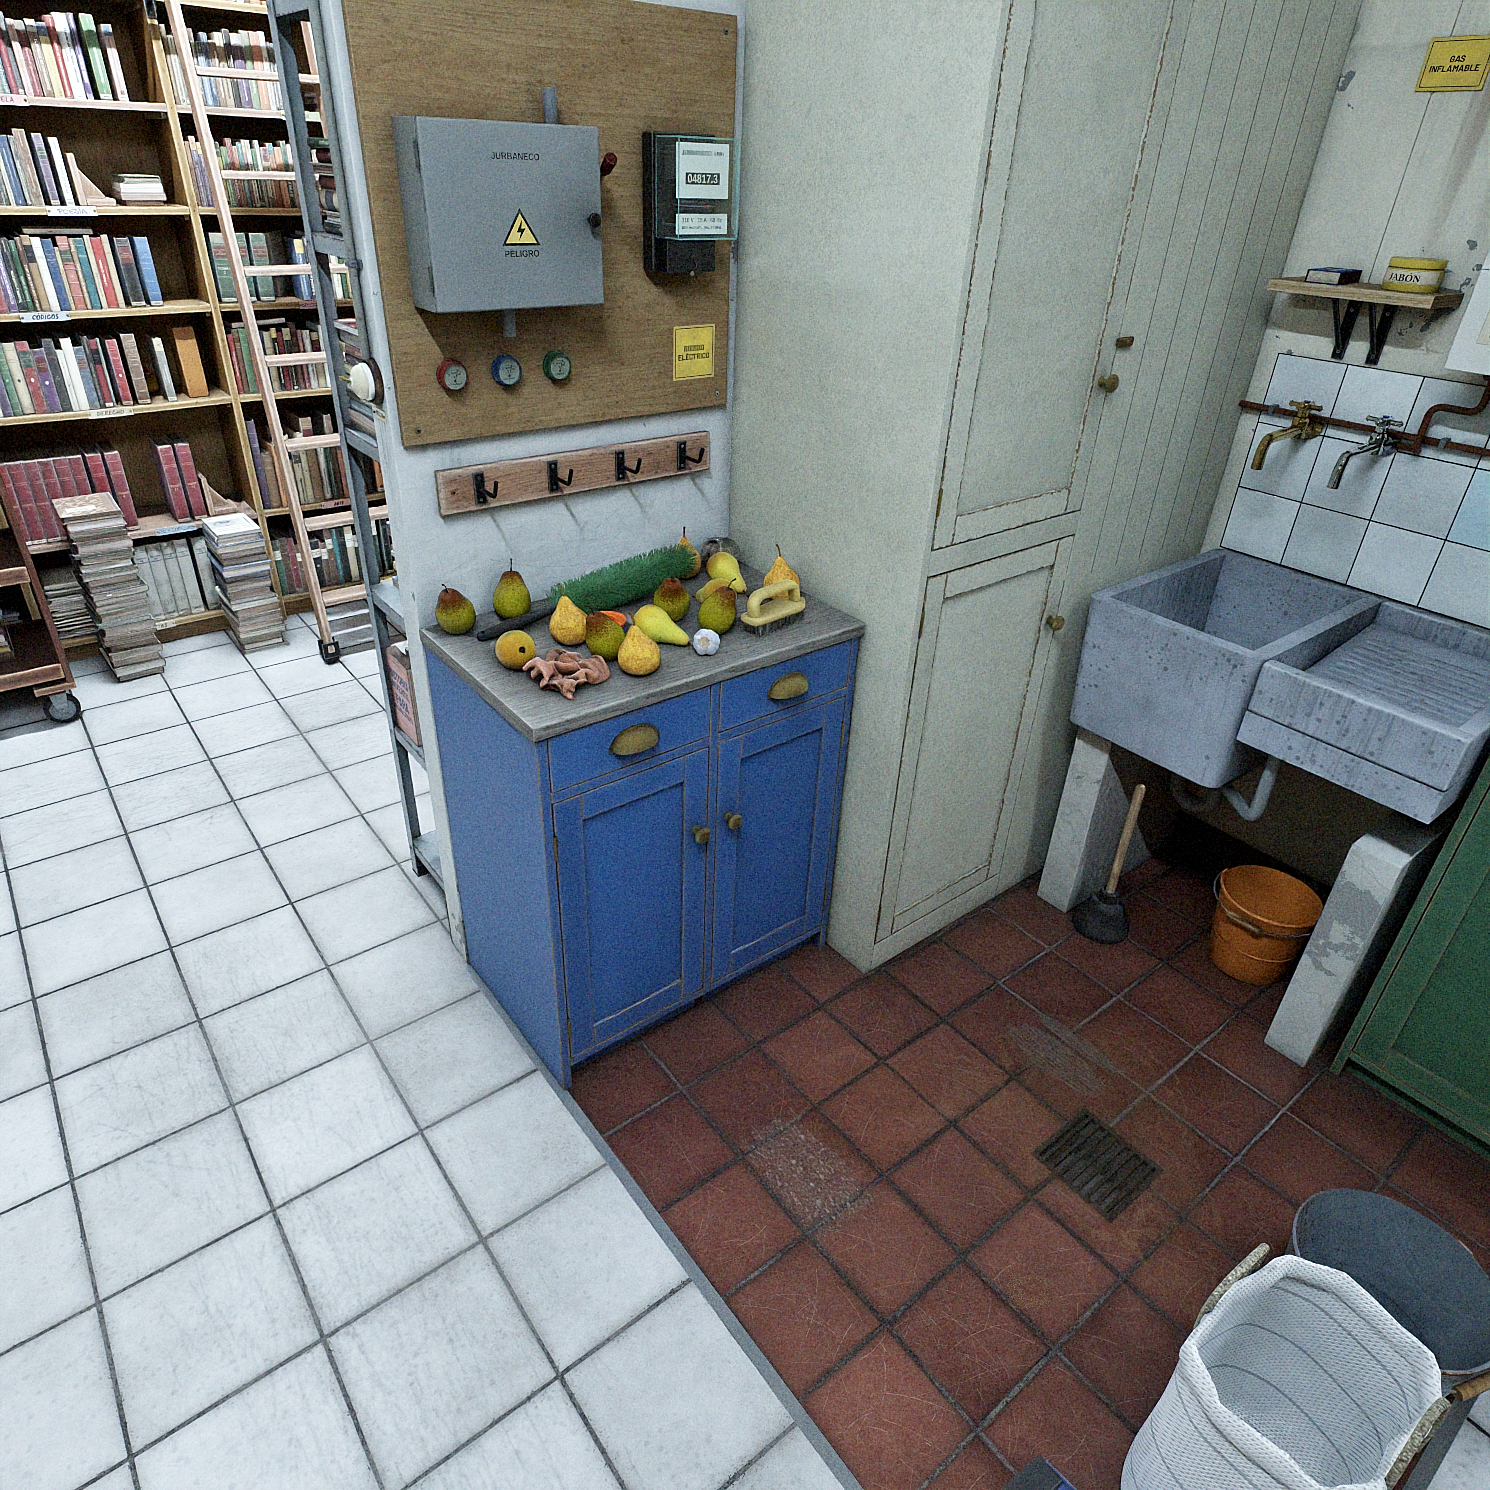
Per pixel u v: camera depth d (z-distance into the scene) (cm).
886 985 232.9
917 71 152.8
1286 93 190.3
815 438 195.1
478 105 154.9
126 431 363.9
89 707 332.4
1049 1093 207.2
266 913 246.9
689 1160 190.3
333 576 406.6
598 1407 152.3
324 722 329.3
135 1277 167.1
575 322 180.4
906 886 231.9
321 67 144.5
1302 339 219.0
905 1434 150.5
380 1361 156.9
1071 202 166.7
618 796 176.8
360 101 144.9
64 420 350.8
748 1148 193.1
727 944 217.4
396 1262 170.9
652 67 169.4
